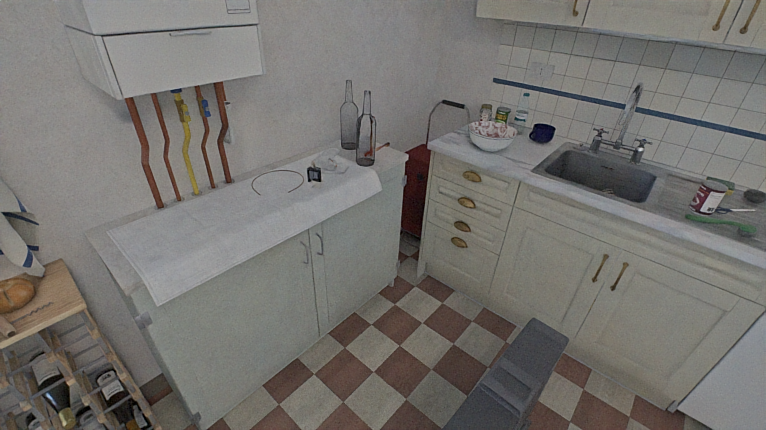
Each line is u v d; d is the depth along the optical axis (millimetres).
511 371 1169
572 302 1586
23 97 875
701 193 1228
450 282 2158
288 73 1435
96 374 1304
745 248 1083
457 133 1847
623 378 1632
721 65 1356
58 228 1042
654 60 1490
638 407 1566
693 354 1321
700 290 1223
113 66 762
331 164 1467
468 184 1707
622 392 1626
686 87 1455
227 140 1316
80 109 974
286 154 1588
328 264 1539
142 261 985
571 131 1830
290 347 1564
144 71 810
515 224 1622
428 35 2018
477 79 2066
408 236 2599
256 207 1240
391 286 2156
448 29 2059
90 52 791
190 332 1120
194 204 1242
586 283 1503
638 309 1398
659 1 1178
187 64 873
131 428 1175
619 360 1540
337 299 1703
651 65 1504
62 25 878
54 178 989
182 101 1068
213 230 1118
